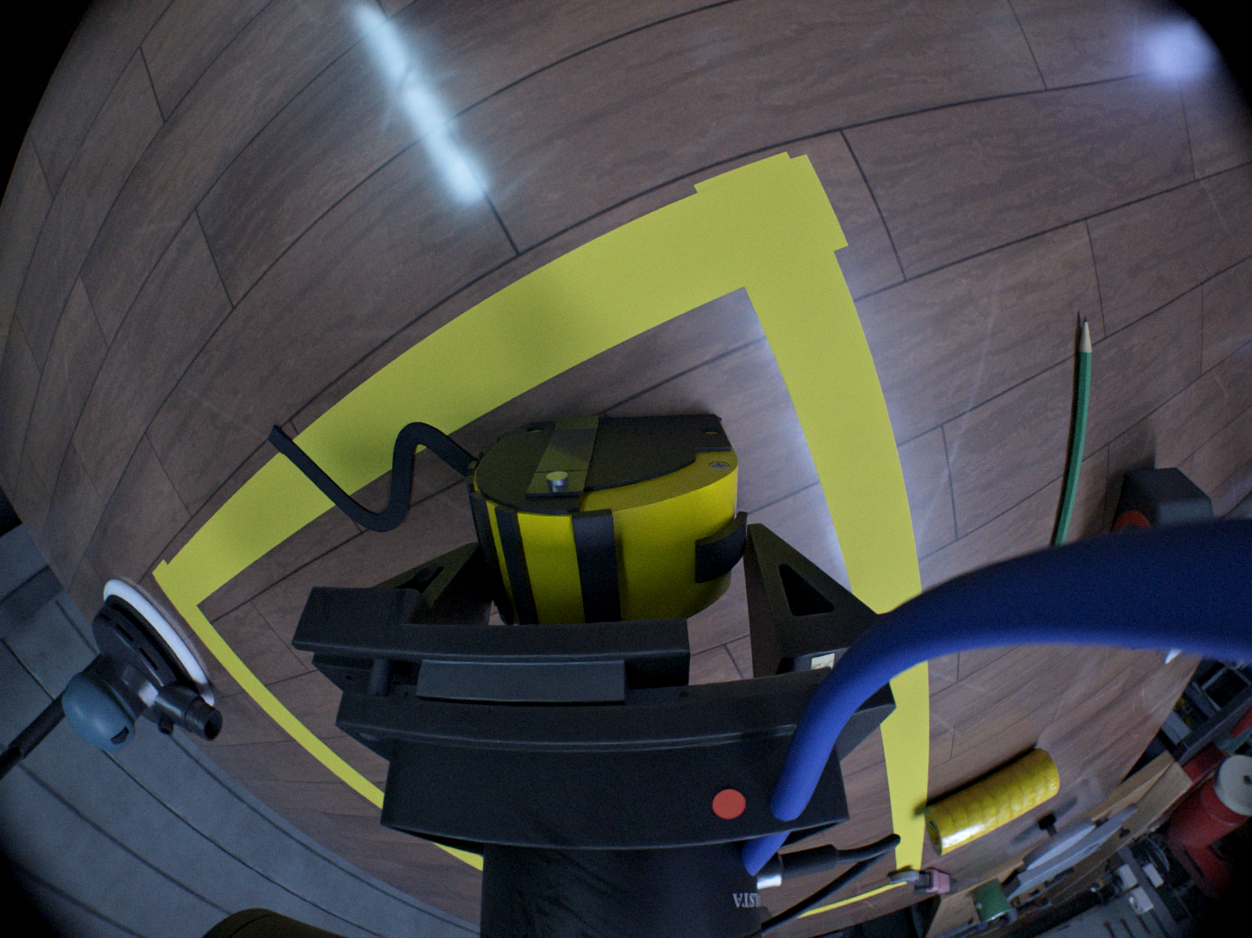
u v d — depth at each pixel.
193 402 0.171
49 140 0.093
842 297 0.151
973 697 0.247
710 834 0.060
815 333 0.158
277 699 0.268
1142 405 0.155
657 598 0.126
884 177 0.131
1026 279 0.139
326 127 0.123
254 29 0.095
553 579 0.119
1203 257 0.112
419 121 0.126
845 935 2.781
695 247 0.147
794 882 0.400
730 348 0.162
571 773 0.070
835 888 0.088
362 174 0.134
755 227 0.143
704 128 0.129
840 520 0.189
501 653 0.084
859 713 0.069
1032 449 0.172
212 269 0.144
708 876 0.060
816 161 0.131
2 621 0.342
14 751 0.216
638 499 0.117
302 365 0.165
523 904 0.056
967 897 0.654
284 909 0.638
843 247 0.144
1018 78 0.099
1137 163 0.101
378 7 0.100
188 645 0.257
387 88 0.119
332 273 0.150
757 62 0.116
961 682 0.239
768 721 0.070
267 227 0.139
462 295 0.155
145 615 0.236
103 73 0.085
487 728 0.073
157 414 0.174
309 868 0.761
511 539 0.115
